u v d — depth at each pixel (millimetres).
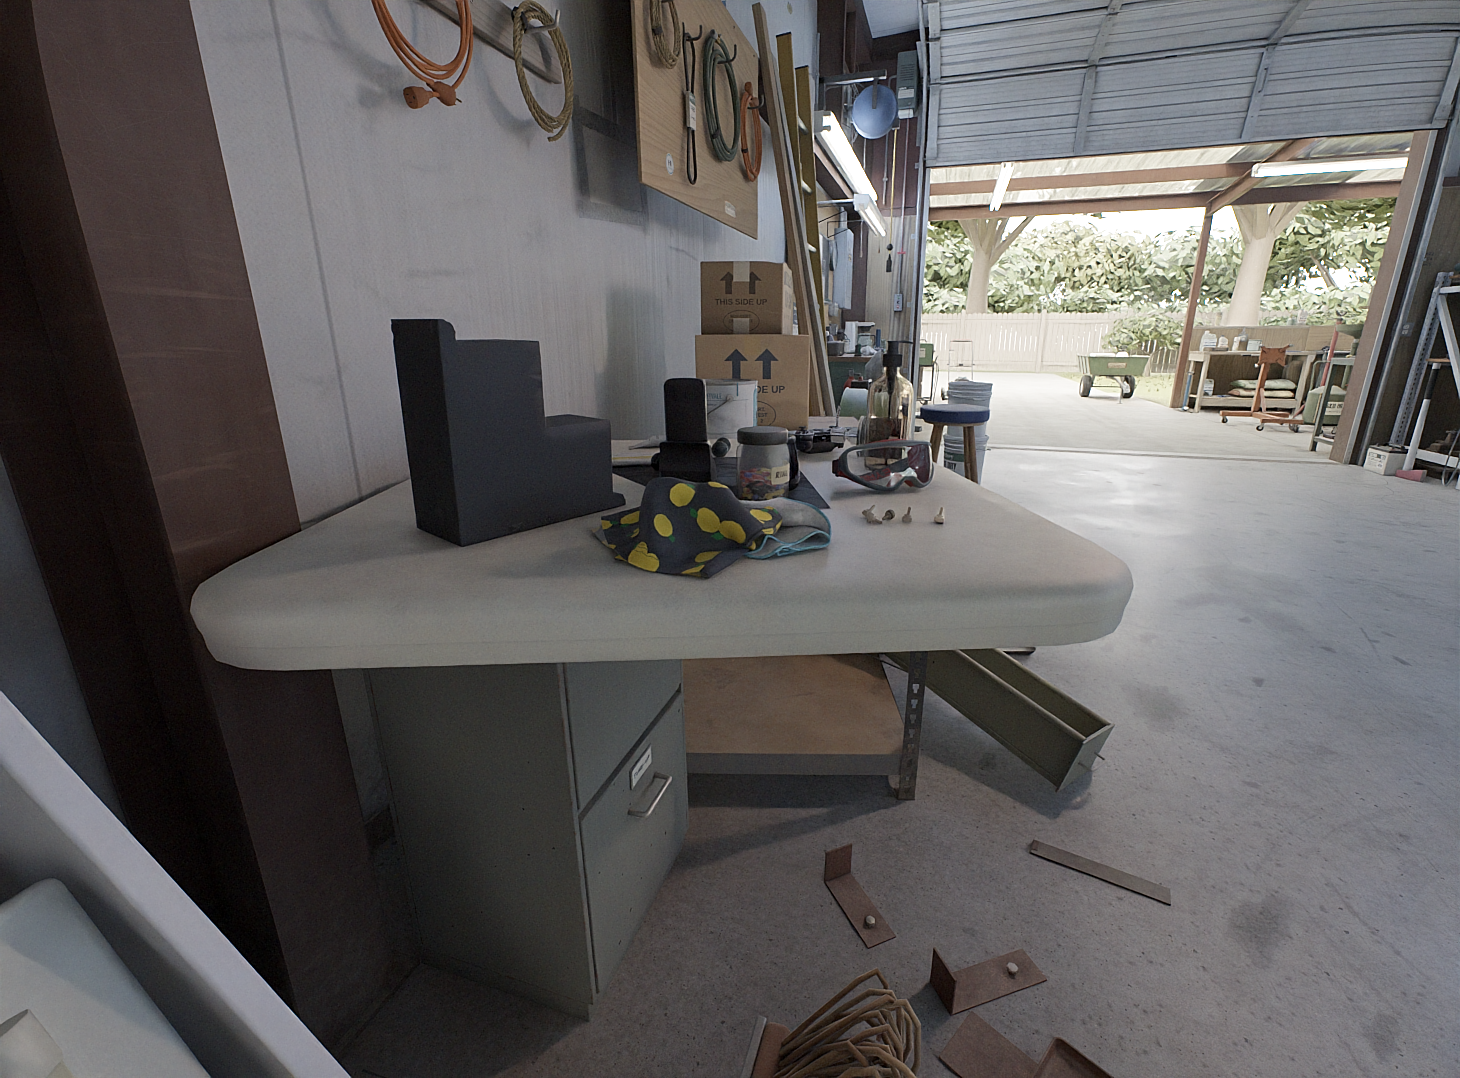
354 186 1184
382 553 658
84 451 812
